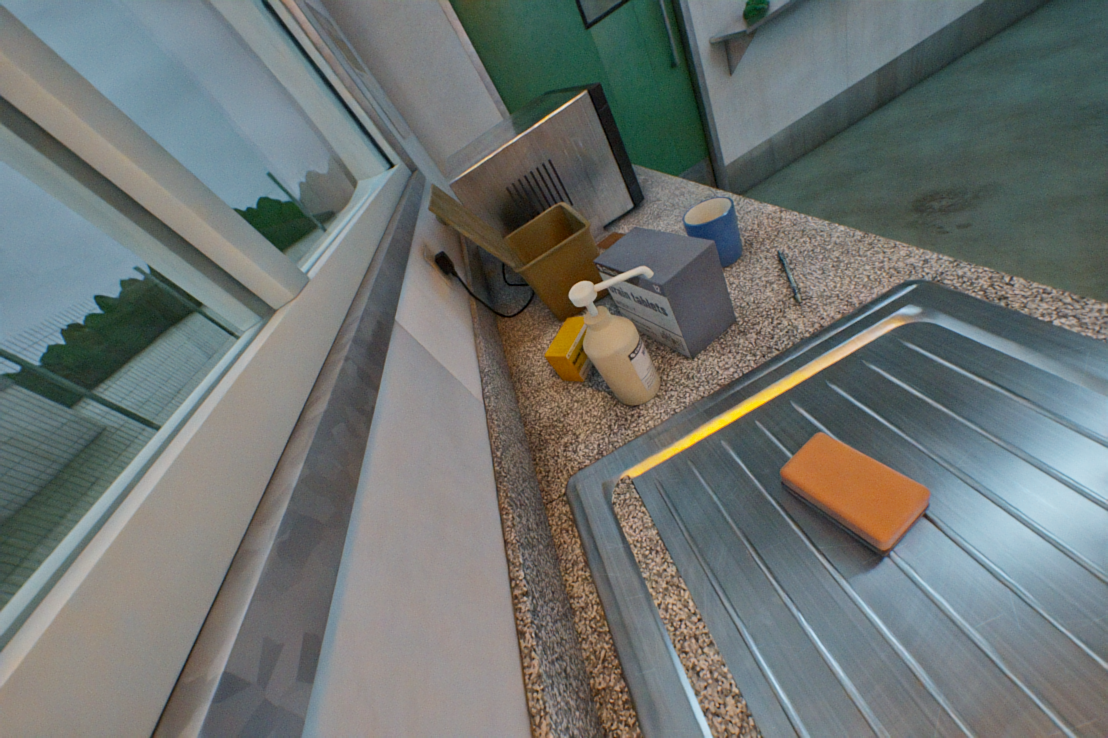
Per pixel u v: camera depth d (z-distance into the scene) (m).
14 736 0.108
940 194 1.705
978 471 0.313
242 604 0.156
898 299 0.446
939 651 0.259
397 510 0.268
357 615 0.197
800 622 0.299
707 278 0.483
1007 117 1.836
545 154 0.830
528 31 1.805
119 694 0.128
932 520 0.304
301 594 0.175
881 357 0.415
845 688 0.266
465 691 0.231
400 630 0.215
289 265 0.354
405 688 0.198
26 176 0.251
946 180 1.745
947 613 0.267
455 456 0.387
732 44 1.948
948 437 0.338
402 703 0.192
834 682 0.272
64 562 0.159
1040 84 1.883
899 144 2.084
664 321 0.519
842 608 0.295
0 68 0.223
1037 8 2.341
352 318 0.377
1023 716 0.227
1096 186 1.384
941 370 0.378
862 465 0.323
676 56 1.973
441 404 0.426
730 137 2.276
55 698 0.117
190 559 0.166
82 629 0.129
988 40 2.368
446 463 0.363
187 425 0.212
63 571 0.157
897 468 0.340
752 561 0.344
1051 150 1.585
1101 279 1.172
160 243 0.289
